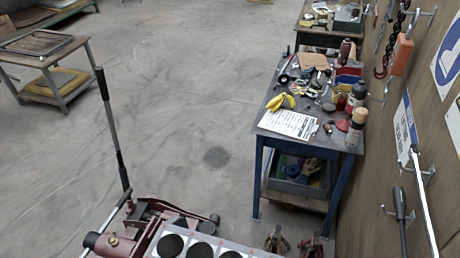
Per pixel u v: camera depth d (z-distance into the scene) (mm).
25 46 3025
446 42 824
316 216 2257
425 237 722
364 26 2723
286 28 4861
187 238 1028
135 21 5059
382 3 1994
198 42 4475
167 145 2825
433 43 921
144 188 2449
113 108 3254
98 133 2950
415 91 995
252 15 5278
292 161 2264
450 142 690
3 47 2944
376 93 1614
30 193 2413
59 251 2052
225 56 4152
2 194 2411
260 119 1734
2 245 2102
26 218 2246
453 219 619
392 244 930
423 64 970
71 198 2375
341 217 1946
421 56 1005
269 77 3742
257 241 2106
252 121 3094
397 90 1215
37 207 2314
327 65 2183
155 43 4442
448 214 640
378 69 1689
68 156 2717
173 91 3504
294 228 2182
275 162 2256
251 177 2535
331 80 1986
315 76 2089
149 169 2602
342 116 1756
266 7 5572
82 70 3852
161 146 2815
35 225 2201
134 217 2101
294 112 1777
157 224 1189
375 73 1338
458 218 603
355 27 2589
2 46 2939
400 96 1156
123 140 2876
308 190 1972
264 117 1741
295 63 2181
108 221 1249
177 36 4626
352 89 1650
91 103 3321
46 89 3159
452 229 617
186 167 2619
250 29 4832
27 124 3050
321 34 2690
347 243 1602
